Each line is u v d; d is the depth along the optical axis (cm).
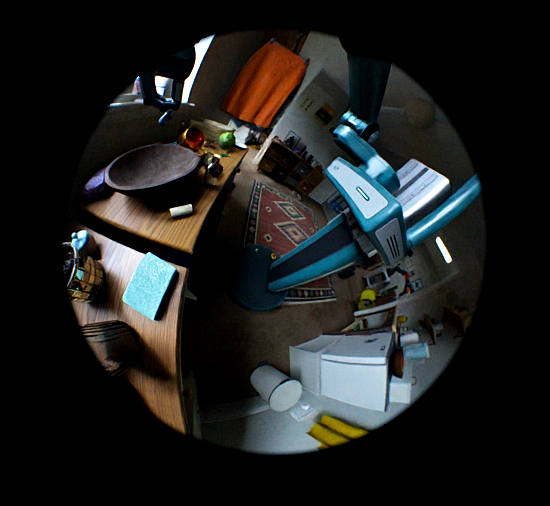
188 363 26.6
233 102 38.9
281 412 22.1
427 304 55.3
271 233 144.4
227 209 124.8
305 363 58.0
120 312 5.4
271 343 74.9
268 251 95.4
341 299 158.5
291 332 89.7
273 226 153.4
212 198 27.3
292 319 98.4
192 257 24.9
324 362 48.4
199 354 43.6
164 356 6.8
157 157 17.3
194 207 22.9
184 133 18.4
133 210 12.5
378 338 44.9
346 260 36.0
